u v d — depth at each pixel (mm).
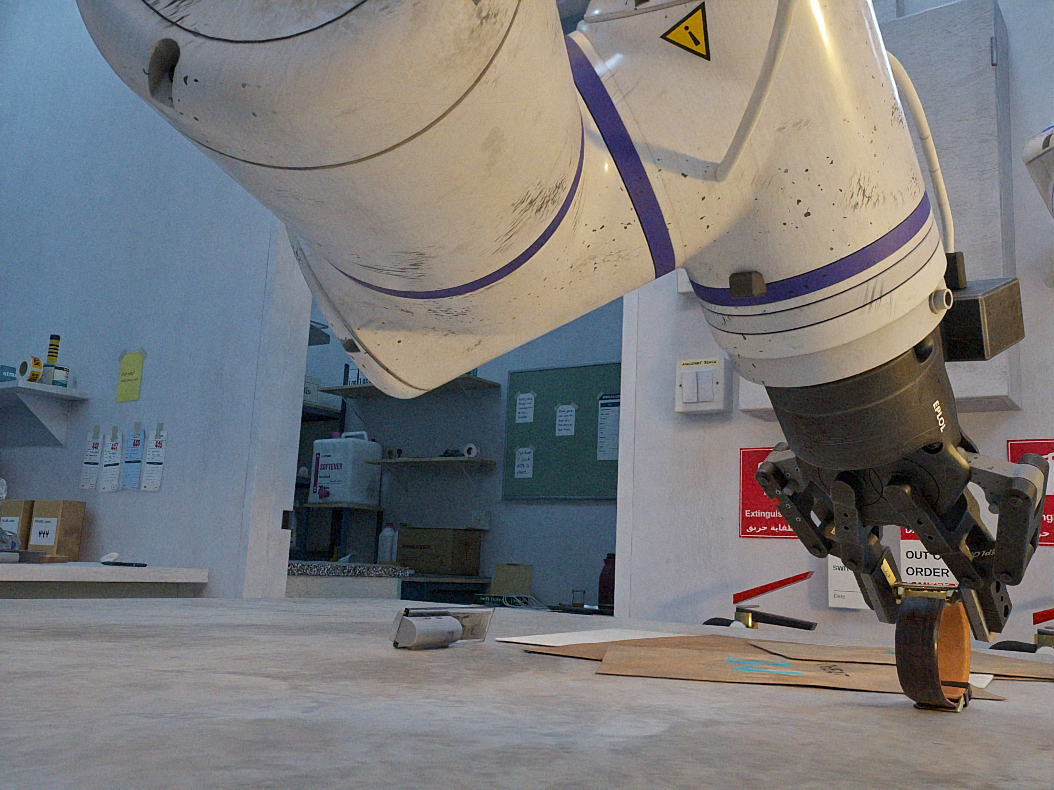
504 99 219
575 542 4233
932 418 403
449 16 185
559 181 282
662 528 1563
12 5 3268
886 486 430
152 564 2312
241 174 222
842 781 294
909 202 359
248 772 269
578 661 625
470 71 199
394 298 311
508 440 4522
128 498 2414
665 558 1551
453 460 4436
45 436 2685
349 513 5048
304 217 241
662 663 609
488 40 197
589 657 638
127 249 2614
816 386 397
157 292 2498
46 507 2421
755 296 362
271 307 2226
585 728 367
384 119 194
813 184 342
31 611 860
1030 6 1378
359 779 266
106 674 460
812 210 346
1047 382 1281
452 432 4744
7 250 2996
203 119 193
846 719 425
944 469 415
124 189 2674
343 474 4737
